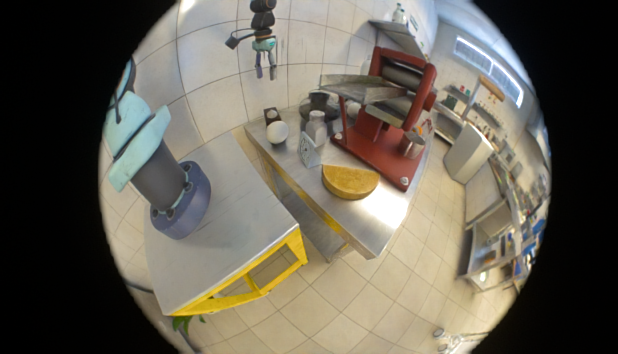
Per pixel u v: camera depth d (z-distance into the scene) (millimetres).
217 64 238
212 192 215
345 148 388
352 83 217
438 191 1390
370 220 257
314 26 344
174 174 133
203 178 195
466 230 1009
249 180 246
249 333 397
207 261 134
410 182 318
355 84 214
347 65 629
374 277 785
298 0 207
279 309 586
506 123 912
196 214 161
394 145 422
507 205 486
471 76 1223
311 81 557
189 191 157
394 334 442
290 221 204
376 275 795
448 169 1688
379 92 156
